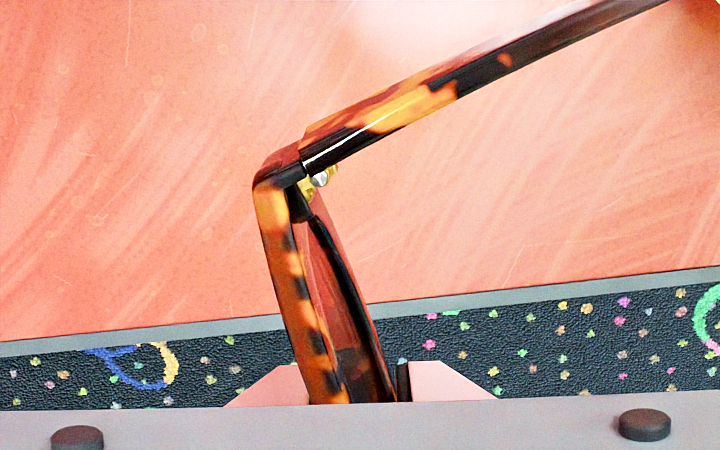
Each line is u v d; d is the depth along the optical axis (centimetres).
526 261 41.7
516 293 42.1
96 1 36.8
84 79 37.8
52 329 41.5
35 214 39.6
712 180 40.9
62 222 39.8
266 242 22.1
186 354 131.9
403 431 17.5
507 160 40.0
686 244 41.9
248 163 39.4
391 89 22.9
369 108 22.3
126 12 37.0
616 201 41.0
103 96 38.1
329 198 40.2
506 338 134.0
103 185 39.4
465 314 132.3
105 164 39.1
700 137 40.2
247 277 41.2
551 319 133.4
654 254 41.9
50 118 38.3
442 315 132.1
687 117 39.8
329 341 22.7
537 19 22.6
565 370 136.3
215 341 131.5
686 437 17.1
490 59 21.7
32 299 41.0
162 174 39.4
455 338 133.5
